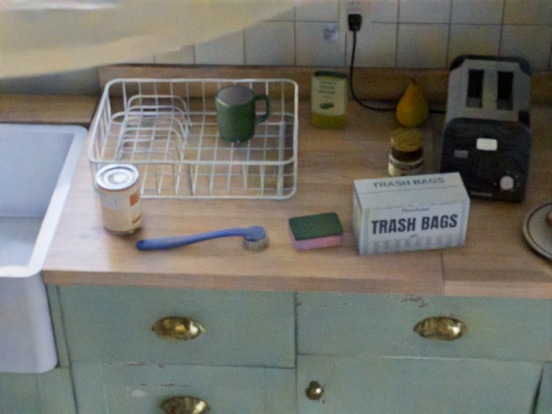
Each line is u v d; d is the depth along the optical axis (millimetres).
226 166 2301
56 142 2618
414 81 2531
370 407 2411
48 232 2316
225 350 2329
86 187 2418
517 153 2267
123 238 2282
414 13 2552
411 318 2251
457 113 2289
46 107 2666
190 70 2651
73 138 2609
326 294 2228
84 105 2670
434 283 2175
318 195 2385
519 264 2203
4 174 2677
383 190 2209
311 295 2232
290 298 2239
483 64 2425
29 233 2686
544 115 2612
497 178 2308
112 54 254
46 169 2662
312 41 2607
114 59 257
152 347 2336
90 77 2703
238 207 2356
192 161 2298
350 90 2657
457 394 2375
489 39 2579
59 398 2437
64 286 2255
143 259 2230
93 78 2704
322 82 2508
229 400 2423
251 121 2478
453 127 2256
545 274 2179
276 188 2373
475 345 2283
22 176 2677
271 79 2541
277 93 2673
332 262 2215
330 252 2239
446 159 2301
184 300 2258
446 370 2327
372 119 2608
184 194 2394
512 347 2280
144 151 2353
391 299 2226
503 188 2320
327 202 2366
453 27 2567
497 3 2527
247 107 2449
